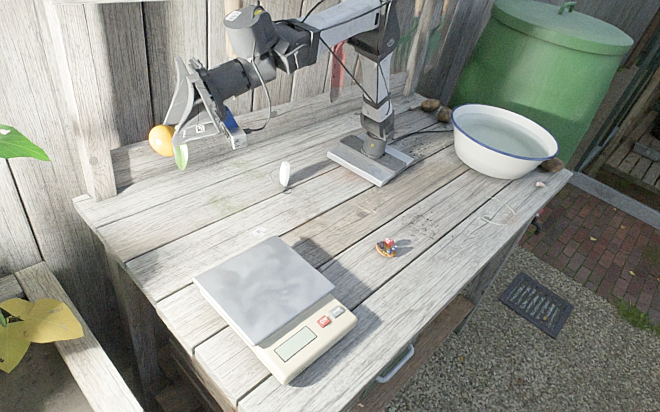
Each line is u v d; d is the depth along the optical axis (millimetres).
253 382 638
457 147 1296
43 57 756
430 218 1043
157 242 823
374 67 929
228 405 1048
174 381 1290
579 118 1582
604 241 2652
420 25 1482
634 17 4851
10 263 922
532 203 1186
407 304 814
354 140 1225
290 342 669
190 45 954
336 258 876
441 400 1611
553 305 2121
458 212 1086
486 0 1903
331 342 689
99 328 1232
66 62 691
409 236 975
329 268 851
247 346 683
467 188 1185
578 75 1473
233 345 680
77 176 927
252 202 969
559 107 1535
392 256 900
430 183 1172
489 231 1046
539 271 2316
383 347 729
